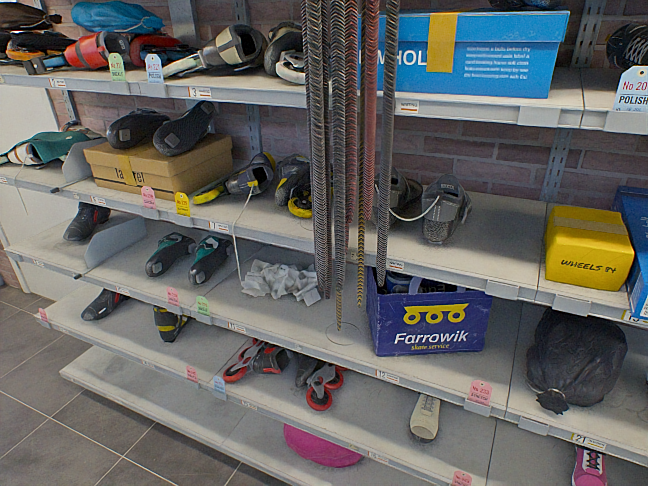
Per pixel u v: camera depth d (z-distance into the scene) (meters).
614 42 0.877
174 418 1.955
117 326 1.963
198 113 1.405
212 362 1.748
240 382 1.651
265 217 1.228
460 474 1.255
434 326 1.195
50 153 1.627
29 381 2.367
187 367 1.655
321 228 0.853
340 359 1.255
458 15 0.772
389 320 1.180
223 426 1.910
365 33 0.755
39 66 1.279
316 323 1.379
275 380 1.655
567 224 0.929
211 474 1.868
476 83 0.814
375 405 1.539
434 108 0.821
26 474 1.895
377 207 1.084
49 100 2.045
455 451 1.374
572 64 1.087
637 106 0.682
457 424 1.460
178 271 1.672
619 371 1.075
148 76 1.088
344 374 1.670
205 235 1.924
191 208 1.298
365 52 0.769
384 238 0.966
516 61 0.771
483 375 1.170
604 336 1.091
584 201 1.238
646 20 1.007
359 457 1.733
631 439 0.990
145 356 1.790
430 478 1.320
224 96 1.018
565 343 1.078
